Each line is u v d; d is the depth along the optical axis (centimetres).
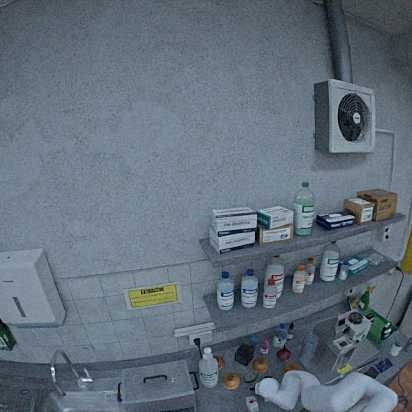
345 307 141.9
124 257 95.2
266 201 104.0
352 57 94.9
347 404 38.5
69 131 77.0
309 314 134.2
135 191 89.1
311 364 103.2
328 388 46.2
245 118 91.4
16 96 67.6
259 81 88.4
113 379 102.0
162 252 98.6
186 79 82.0
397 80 106.0
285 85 91.3
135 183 88.3
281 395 61.4
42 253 82.3
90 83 74.1
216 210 91.9
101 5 65.6
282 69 89.1
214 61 82.2
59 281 90.0
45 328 94.2
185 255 101.6
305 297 100.3
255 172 98.9
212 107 87.2
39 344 95.7
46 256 86.7
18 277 72.4
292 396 59.9
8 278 71.4
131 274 97.1
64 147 78.0
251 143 94.9
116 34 70.9
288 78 90.8
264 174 100.2
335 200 114.5
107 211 88.4
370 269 112.9
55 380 69.8
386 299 163.9
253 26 81.0
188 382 81.9
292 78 91.2
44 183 79.4
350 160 110.4
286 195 105.8
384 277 151.3
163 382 81.8
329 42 90.0
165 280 101.8
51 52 66.6
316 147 101.4
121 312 101.1
